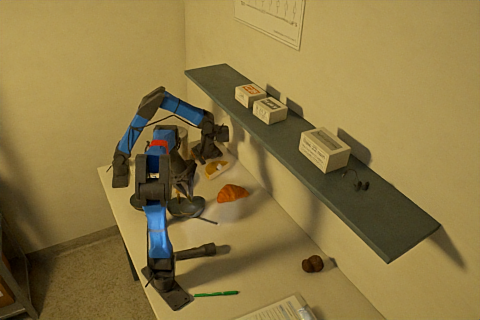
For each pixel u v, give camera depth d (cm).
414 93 73.8
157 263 102.1
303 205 128.1
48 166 184.3
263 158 145.4
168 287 106.7
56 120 173.0
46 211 198.7
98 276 209.6
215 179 155.3
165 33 177.8
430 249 80.3
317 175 89.5
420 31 67.7
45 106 166.0
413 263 86.5
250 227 132.8
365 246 102.7
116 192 145.8
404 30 71.2
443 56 64.8
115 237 236.4
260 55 125.8
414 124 76.2
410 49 71.4
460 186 69.0
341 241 112.9
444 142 70.1
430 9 64.1
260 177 152.4
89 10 152.1
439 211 75.6
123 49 171.2
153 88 192.2
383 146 86.6
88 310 189.8
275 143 100.9
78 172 196.4
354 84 89.7
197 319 101.1
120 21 162.5
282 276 114.9
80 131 183.5
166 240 99.7
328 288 111.0
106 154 199.7
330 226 116.4
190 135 220.8
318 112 106.3
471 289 71.6
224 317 102.0
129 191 146.7
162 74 190.3
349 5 82.8
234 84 133.0
